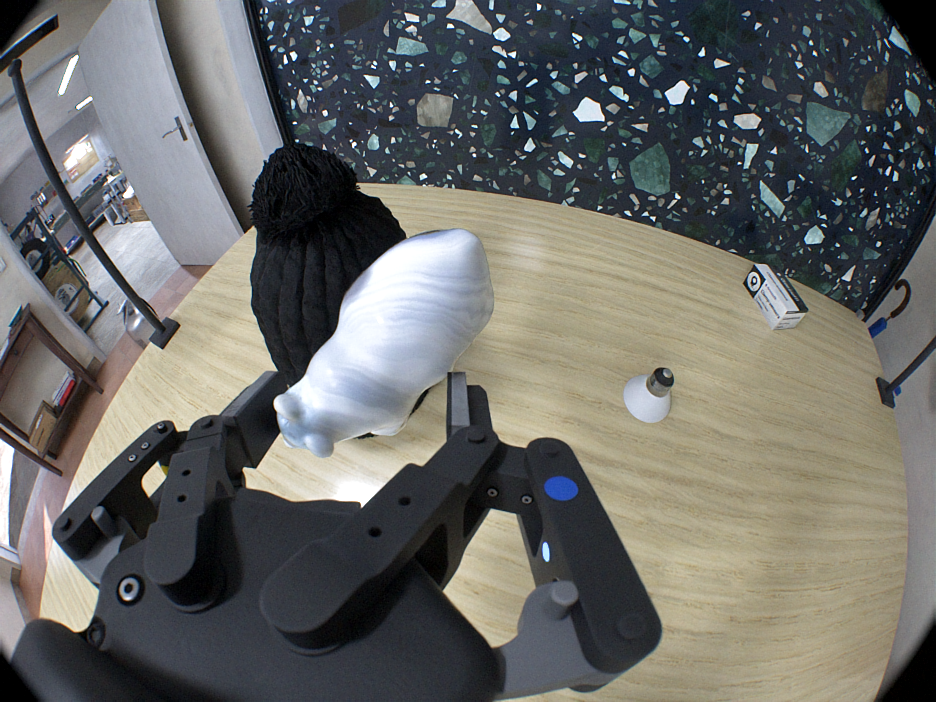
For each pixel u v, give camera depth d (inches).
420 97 20.09
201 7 25.32
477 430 3.38
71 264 57.65
